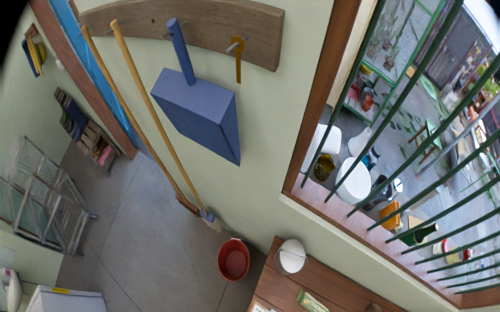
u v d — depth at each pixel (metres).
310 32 0.202
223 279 1.594
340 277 0.922
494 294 0.292
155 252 1.625
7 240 0.605
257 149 0.487
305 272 0.928
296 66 0.254
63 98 1.242
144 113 0.677
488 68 0.085
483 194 2.091
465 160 0.199
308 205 0.617
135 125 0.651
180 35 0.235
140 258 1.596
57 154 1.789
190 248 1.659
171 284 1.550
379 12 0.163
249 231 1.286
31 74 0.901
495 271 1.550
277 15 0.185
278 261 0.805
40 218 1.405
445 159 2.203
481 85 0.106
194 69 0.359
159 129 0.540
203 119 0.325
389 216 0.469
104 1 0.251
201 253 1.652
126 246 1.618
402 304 0.822
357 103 2.024
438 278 0.535
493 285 0.283
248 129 0.440
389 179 0.375
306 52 0.228
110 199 1.757
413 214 0.754
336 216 0.604
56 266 1.373
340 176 0.679
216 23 0.227
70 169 1.857
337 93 2.060
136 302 1.466
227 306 1.527
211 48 0.269
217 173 0.769
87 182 1.807
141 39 0.336
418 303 0.682
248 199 0.812
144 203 1.764
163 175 1.866
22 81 0.785
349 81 0.273
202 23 0.234
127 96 0.627
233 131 0.375
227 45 0.253
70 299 0.944
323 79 0.266
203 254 1.650
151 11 0.237
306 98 0.291
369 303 0.877
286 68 0.266
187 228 1.713
